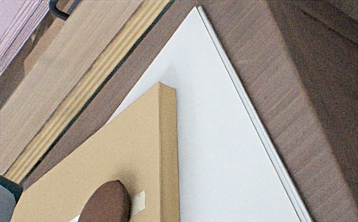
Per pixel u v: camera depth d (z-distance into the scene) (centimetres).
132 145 79.8
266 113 67.8
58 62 103.8
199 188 70.9
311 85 66.6
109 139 84.9
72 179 89.2
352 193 56.1
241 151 67.6
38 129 112.6
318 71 74.3
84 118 101.0
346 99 75.2
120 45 103.1
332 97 71.7
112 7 98.7
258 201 63.0
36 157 116.5
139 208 73.6
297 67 67.5
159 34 91.5
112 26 101.0
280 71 68.4
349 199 55.6
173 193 72.8
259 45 72.7
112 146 83.6
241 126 69.0
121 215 73.0
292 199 59.8
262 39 72.7
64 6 124.5
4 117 109.5
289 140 63.7
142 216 72.6
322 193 58.1
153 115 78.2
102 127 87.6
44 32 128.1
